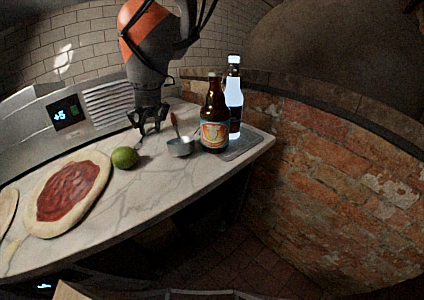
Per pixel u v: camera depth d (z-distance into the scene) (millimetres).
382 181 187
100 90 332
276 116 458
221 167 293
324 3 217
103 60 540
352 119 236
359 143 239
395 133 137
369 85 215
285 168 498
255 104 507
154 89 300
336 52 255
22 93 150
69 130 307
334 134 303
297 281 508
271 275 593
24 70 238
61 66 392
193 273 652
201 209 977
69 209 169
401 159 132
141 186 246
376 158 200
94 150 322
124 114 421
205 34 844
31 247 75
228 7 806
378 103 161
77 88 278
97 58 511
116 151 257
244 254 754
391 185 159
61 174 245
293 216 527
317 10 244
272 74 386
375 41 141
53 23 240
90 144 386
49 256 84
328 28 240
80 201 191
